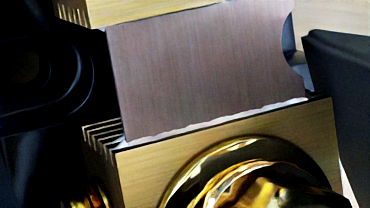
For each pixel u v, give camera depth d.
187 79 0.095
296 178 0.096
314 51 0.104
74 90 0.118
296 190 0.088
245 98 0.098
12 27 0.104
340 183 0.103
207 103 0.097
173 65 0.094
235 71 0.097
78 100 0.114
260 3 0.097
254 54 0.098
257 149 0.096
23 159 0.108
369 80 0.082
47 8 0.108
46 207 0.110
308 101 0.100
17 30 0.104
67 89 0.118
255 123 0.097
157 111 0.094
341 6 0.141
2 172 0.105
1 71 0.115
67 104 0.116
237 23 0.096
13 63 0.122
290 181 0.093
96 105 0.113
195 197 0.095
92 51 0.112
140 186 0.094
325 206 0.088
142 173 0.093
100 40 0.112
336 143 0.102
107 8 0.089
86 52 0.112
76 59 0.118
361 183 0.100
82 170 0.113
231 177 0.093
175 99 0.095
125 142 0.094
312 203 0.088
